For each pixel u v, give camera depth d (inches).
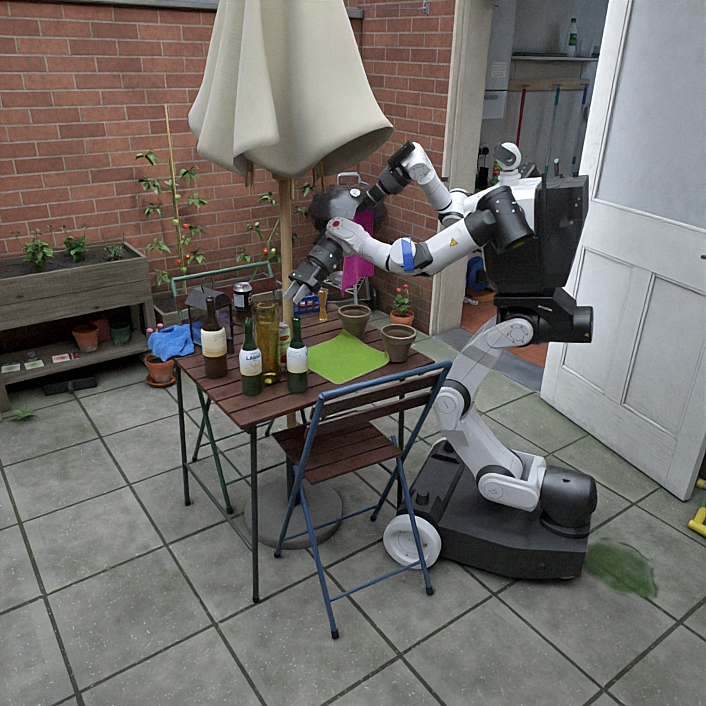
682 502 99.57
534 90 180.71
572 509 81.20
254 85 59.43
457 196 84.36
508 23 149.49
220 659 72.12
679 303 94.53
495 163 166.30
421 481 90.66
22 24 109.93
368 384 63.24
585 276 111.66
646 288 99.18
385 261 69.21
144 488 99.59
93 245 131.05
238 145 61.18
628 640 75.77
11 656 71.81
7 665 70.76
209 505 96.26
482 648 74.25
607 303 107.87
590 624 77.77
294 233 150.56
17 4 108.47
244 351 68.33
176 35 125.36
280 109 65.49
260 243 154.36
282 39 63.06
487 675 71.04
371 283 170.83
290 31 62.02
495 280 71.85
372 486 101.47
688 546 90.62
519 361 143.77
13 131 115.09
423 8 128.64
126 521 92.60
